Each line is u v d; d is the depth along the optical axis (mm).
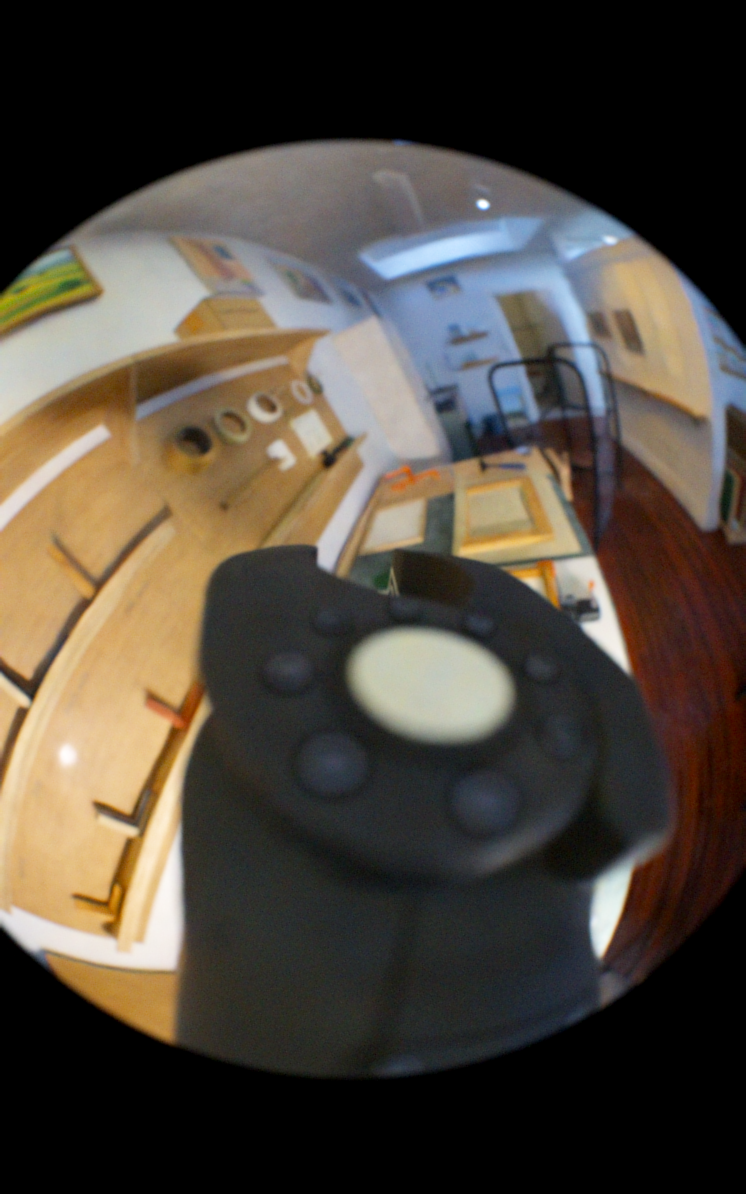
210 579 54
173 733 467
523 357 3784
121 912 192
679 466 1043
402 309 2450
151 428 447
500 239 928
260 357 697
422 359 3020
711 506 801
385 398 1433
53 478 281
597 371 1558
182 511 530
